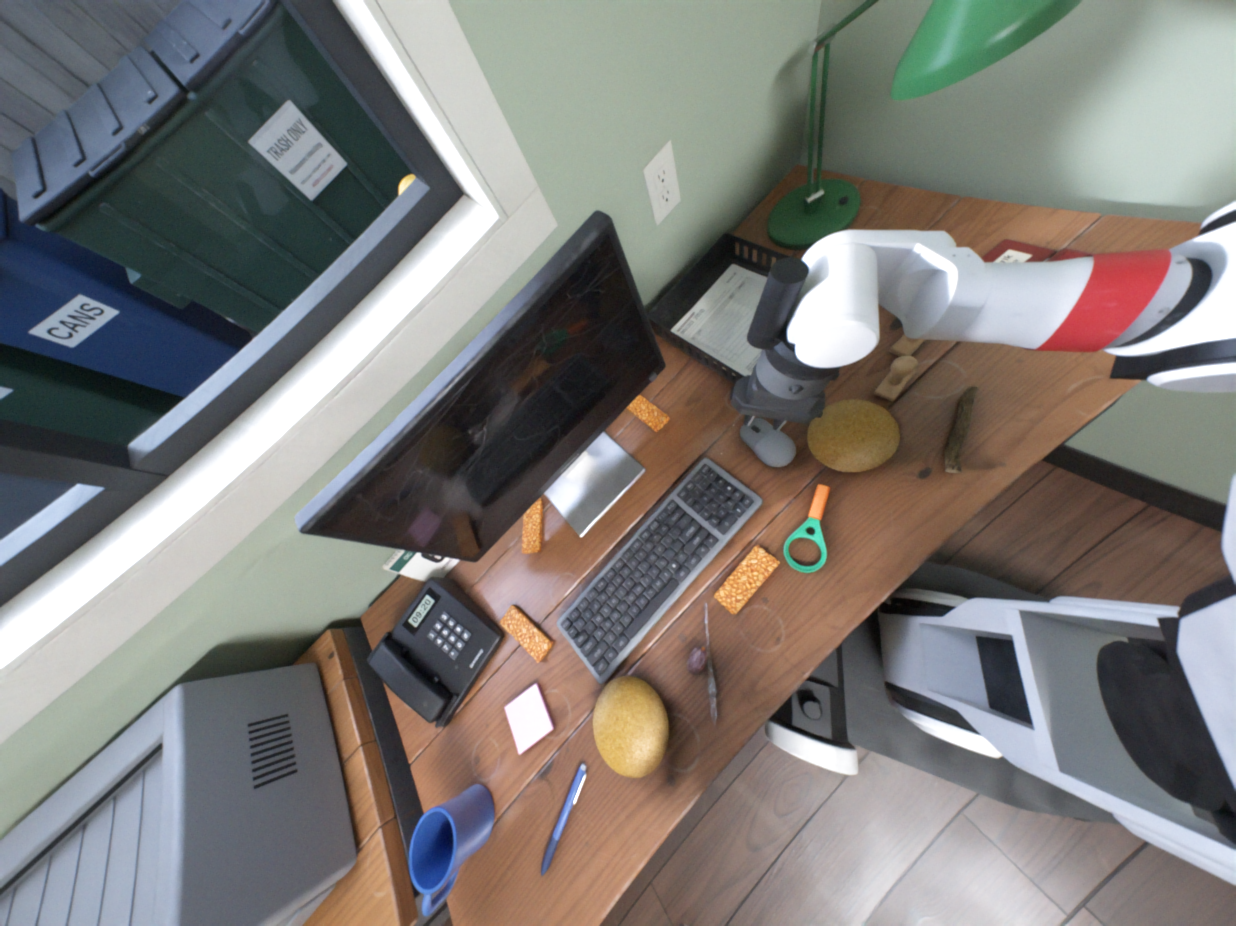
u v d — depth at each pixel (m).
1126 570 1.097
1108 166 0.718
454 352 0.729
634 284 0.590
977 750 0.602
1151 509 1.123
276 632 0.881
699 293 0.941
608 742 0.619
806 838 1.112
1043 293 0.361
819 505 0.675
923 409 0.688
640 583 0.729
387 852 0.708
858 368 0.749
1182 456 0.991
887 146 0.879
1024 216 0.749
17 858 0.685
